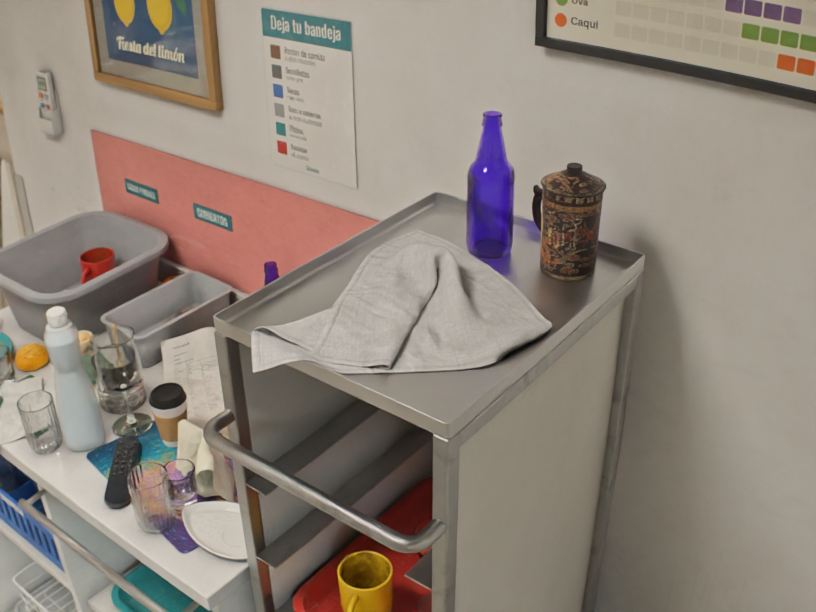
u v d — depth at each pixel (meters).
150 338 1.835
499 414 1.085
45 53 2.133
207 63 1.747
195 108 1.858
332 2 1.521
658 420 1.455
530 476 1.222
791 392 1.283
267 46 1.654
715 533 1.471
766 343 1.278
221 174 1.882
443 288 1.213
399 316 1.156
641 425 1.480
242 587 1.421
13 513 1.972
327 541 1.489
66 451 1.636
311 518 1.410
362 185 1.653
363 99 1.568
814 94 1.074
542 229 1.247
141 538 1.448
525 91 1.362
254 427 1.254
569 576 1.499
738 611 1.505
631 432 1.499
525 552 1.298
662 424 1.453
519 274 1.268
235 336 1.137
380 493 1.576
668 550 1.550
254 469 1.126
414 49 1.457
